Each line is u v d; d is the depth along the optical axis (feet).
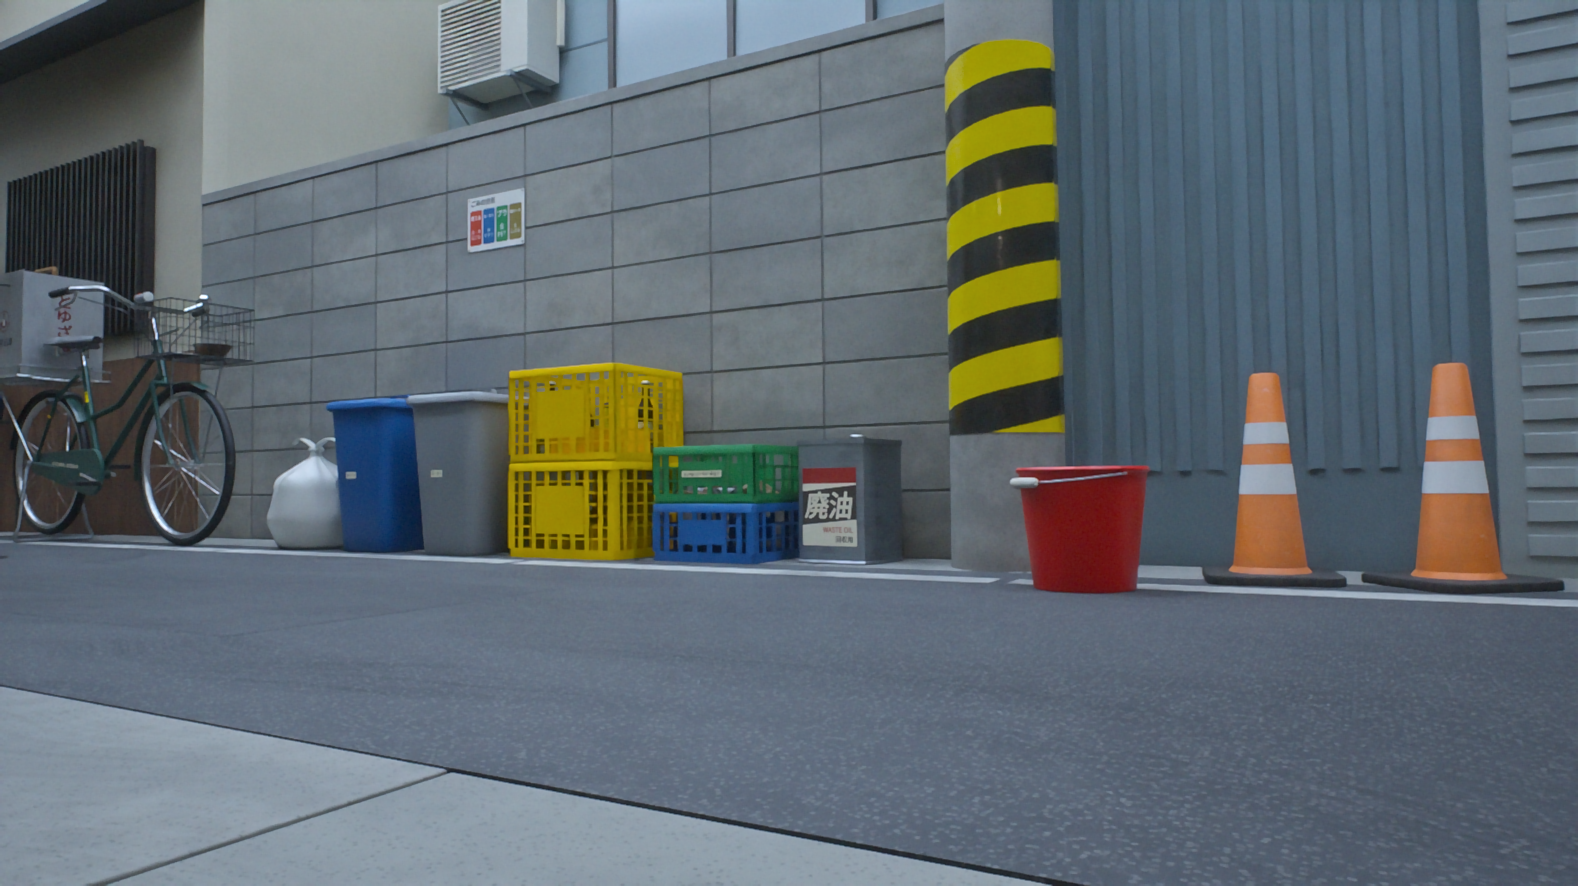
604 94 11.866
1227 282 8.455
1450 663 3.998
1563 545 7.190
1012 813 2.258
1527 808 2.252
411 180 13.518
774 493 9.630
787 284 10.573
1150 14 8.834
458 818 2.262
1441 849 2.011
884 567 8.754
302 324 14.570
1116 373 8.857
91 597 7.030
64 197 17.691
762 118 10.793
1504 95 7.464
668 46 17.537
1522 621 5.119
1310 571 7.140
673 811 2.317
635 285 11.573
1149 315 8.735
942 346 9.697
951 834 2.128
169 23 16.546
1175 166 8.668
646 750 2.828
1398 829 2.128
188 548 12.761
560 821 2.234
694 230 11.190
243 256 15.336
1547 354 7.287
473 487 10.801
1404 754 2.700
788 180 10.624
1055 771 2.579
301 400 14.525
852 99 10.264
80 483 13.763
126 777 2.614
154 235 16.537
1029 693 3.526
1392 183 7.885
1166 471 8.646
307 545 12.188
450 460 10.877
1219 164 8.515
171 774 2.637
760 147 10.795
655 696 3.546
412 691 3.680
